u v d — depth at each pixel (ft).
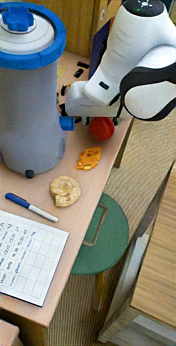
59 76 3.137
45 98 1.950
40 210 2.306
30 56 1.629
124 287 4.385
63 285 2.085
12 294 1.981
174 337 3.818
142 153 6.280
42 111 2.024
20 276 2.041
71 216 2.341
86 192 2.461
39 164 2.345
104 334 3.905
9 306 1.987
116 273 4.964
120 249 3.272
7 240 2.158
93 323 4.567
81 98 2.293
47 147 2.264
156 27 1.818
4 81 1.792
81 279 4.869
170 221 2.935
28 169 2.375
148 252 2.756
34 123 2.083
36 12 1.841
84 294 4.760
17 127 2.113
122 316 2.883
